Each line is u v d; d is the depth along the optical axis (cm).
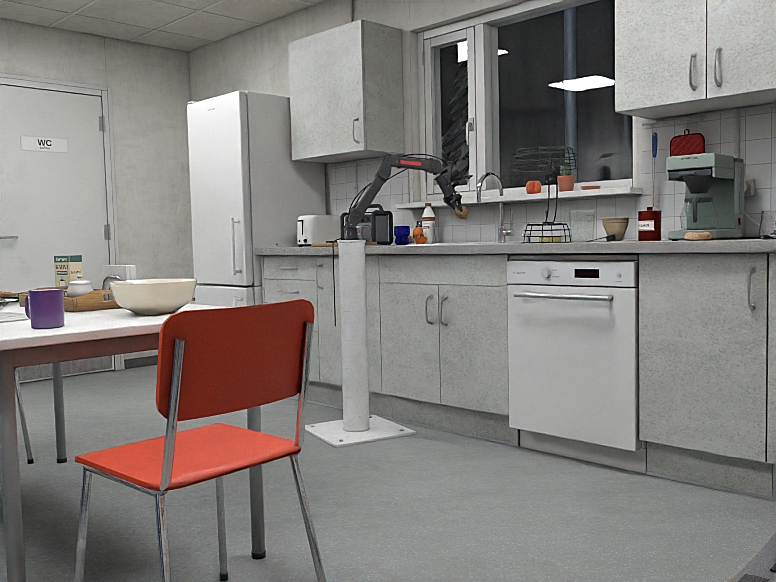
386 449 337.0
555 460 314.4
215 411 157.5
